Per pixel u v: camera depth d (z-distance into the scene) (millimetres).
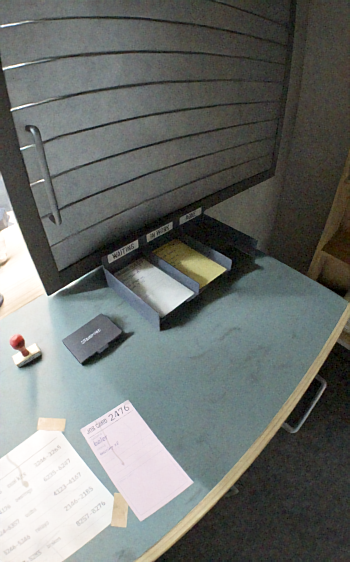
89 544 298
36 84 394
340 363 1530
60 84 425
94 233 680
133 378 520
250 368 531
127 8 405
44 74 393
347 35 761
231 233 809
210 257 743
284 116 1094
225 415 462
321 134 1122
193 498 358
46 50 367
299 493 1017
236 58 679
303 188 1351
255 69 758
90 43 411
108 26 409
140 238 710
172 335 596
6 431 425
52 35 356
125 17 421
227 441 426
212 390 499
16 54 337
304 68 991
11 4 274
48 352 560
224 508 1002
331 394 1386
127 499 355
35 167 484
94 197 625
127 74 504
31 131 408
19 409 460
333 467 1084
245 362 542
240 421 452
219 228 836
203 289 655
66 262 661
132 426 448
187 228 833
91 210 638
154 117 618
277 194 1441
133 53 482
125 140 599
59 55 389
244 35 643
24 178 477
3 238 882
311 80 1004
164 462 402
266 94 869
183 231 826
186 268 709
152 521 331
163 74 561
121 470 390
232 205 1154
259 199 1311
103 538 307
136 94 548
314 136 1154
